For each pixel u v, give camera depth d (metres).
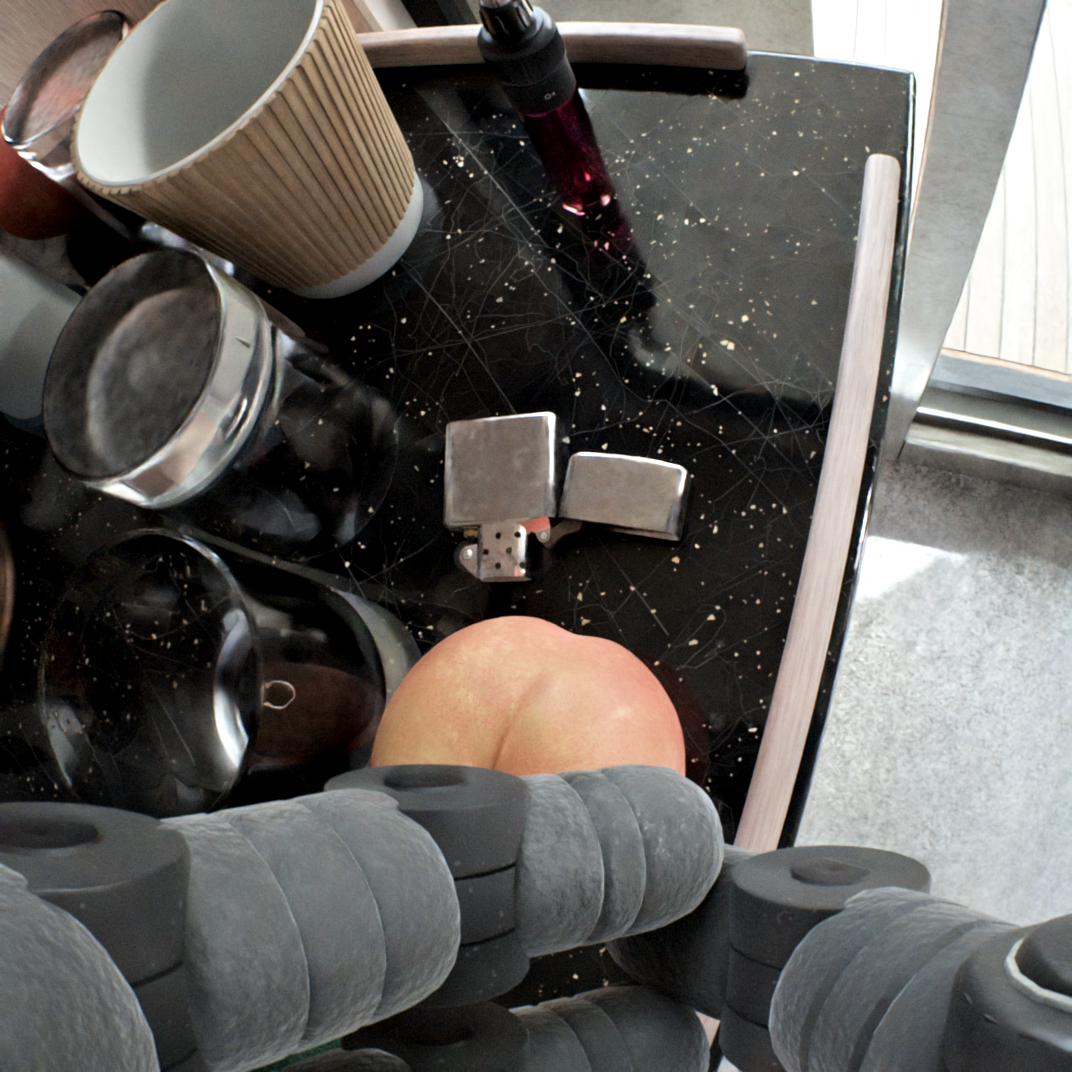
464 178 0.313
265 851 0.060
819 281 0.264
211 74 0.271
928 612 1.014
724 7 0.665
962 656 0.988
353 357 0.308
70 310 0.315
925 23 1.200
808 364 0.259
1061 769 0.913
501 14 0.200
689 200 0.284
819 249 0.266
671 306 0.276
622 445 0.270
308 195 0.247
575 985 0.234
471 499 0.267
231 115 0.290
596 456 0.258
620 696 0.192
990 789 0.937
